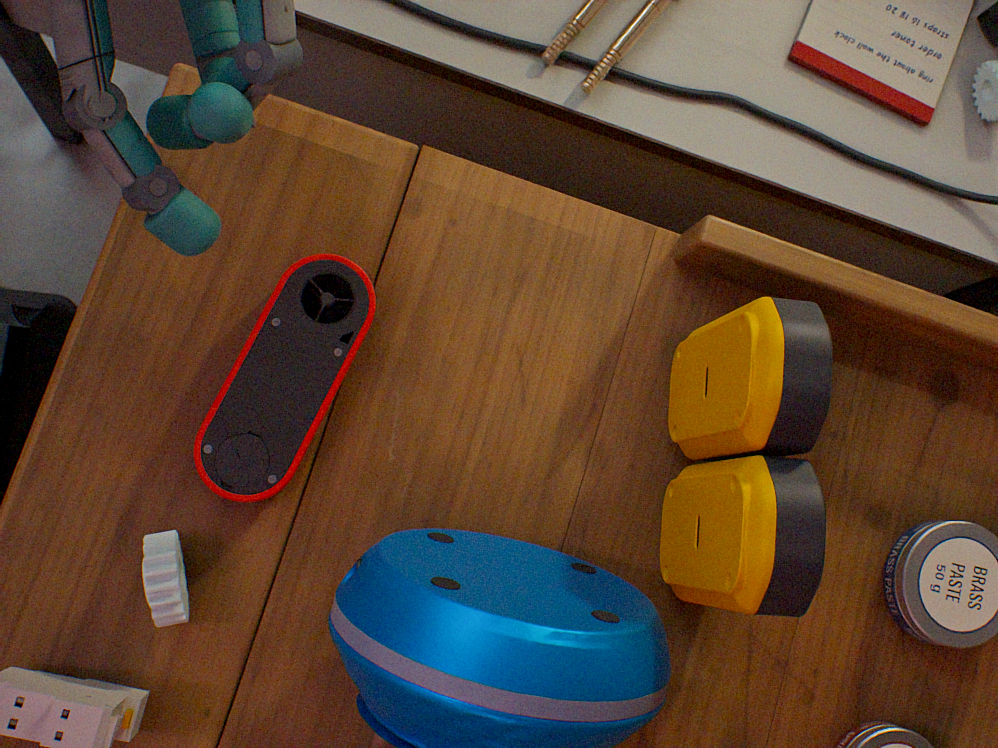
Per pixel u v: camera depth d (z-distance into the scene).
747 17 0.885
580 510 0.646
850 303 0.655
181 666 0.594
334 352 0.611
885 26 0.899
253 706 0.598
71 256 1.468
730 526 0.540
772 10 0.890
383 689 0.502
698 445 0.611
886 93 0.890
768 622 0.659
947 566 0.657
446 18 0.831
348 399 0.629
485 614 0.497
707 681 0.647
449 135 1.101
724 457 0.608
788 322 0.541
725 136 0.868
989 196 0.888
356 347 0.614
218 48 0.508
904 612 0.655
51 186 1.475
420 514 0.628
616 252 0.671
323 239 0.638
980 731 0.675
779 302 0.553
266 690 0.601
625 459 0.655
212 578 0.603
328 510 0.619
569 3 0.858
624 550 0.648
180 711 0.591
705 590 0.571
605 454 0.653
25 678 0.545
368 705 0.530
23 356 1.201
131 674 0.589
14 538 0.587
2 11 1.114
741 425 0.543
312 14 0.818
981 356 0.680
